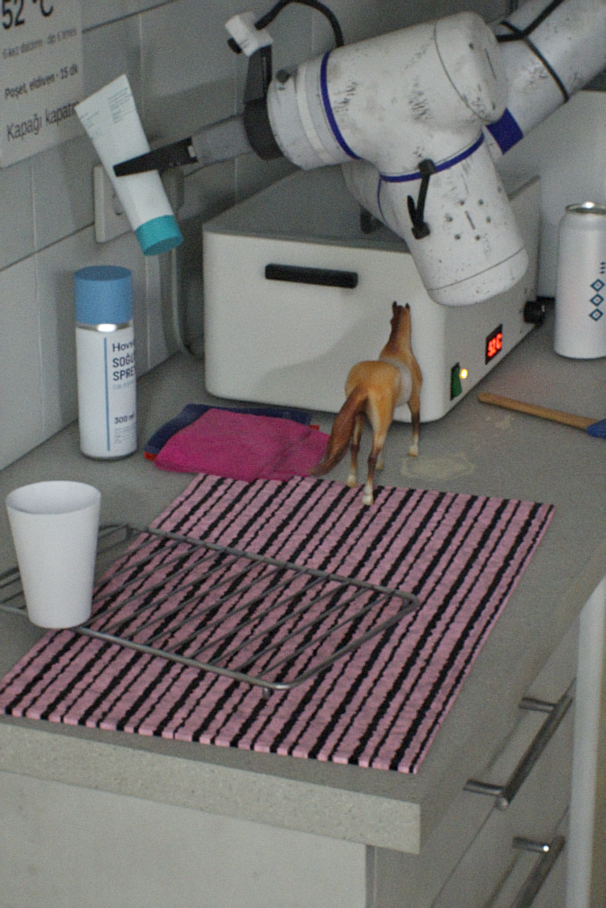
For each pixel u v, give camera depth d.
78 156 2.209
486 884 1.898
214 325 2.297
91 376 2.138
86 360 2.135
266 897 1.601
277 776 1.563
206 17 2.458
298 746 1.597
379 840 1.547
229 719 1.637
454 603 1.836
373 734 1.614
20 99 2.070
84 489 1.772
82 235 2.240
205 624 1.796
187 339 2.525
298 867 1.581
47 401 2.215
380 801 1.536
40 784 1.646
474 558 1.927
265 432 2.185
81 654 1.743
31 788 1.650
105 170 2.244
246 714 1.645
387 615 1.813
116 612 1.819
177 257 2.469
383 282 2.207
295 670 1.716
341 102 1.891
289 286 2.248
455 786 1.606
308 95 1.904
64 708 1.654
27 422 2.180
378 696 1.673
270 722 1.632
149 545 1.955
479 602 1.838
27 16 2.062
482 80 1.856
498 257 1.943
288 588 1.865
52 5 2.105
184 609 1.825
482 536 1.974
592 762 2.181
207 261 2.280
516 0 3.341
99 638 1.749
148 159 1.995
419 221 1.908
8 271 2.103
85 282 2.107
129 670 1.716
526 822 2.009
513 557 1.929
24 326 2.148
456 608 1.826
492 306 2.379
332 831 1.560
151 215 2.006
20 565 1.747
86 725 1.635
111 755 1.612
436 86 1.855
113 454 2.165
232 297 2.277
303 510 2.033
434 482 2.114
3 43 2.026
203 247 2.284
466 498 2.063
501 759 1.890
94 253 2.271
